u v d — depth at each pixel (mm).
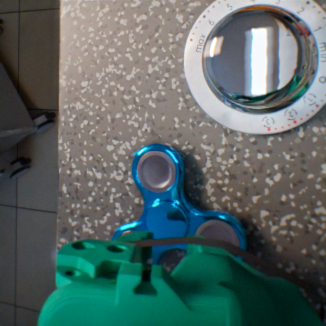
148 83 219
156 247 205
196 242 109
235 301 82
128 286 83
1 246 1357
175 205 199
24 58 1335
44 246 1291
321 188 185
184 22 212
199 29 205
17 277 1329
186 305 82
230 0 200
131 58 223
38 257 1299
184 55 208
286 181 191
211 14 203
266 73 174
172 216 199
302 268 188
